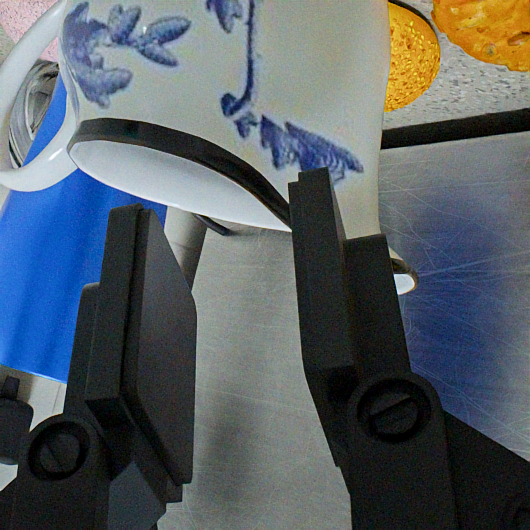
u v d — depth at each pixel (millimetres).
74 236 382
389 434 101
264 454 452
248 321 510
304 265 125
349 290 126
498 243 381
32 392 549
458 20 287
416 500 93
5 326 369
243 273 534
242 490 453
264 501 436
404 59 336
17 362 362
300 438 435
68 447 115
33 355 362
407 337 404
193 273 638
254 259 530
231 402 492
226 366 510
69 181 393
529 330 349
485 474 97
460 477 98
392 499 94
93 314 139
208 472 483
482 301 376
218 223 579
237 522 446
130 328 126
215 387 510
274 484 436
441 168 430
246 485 453
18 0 320
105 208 390
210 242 578
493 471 97
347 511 389
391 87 344
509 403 342
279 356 475
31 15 320
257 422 467
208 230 585
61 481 110
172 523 489
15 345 364
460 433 103
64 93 424
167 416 129
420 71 343
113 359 121
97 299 131
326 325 113
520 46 295
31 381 550
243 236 549
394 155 463
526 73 370
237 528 444
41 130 420
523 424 333
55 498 108
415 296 411
